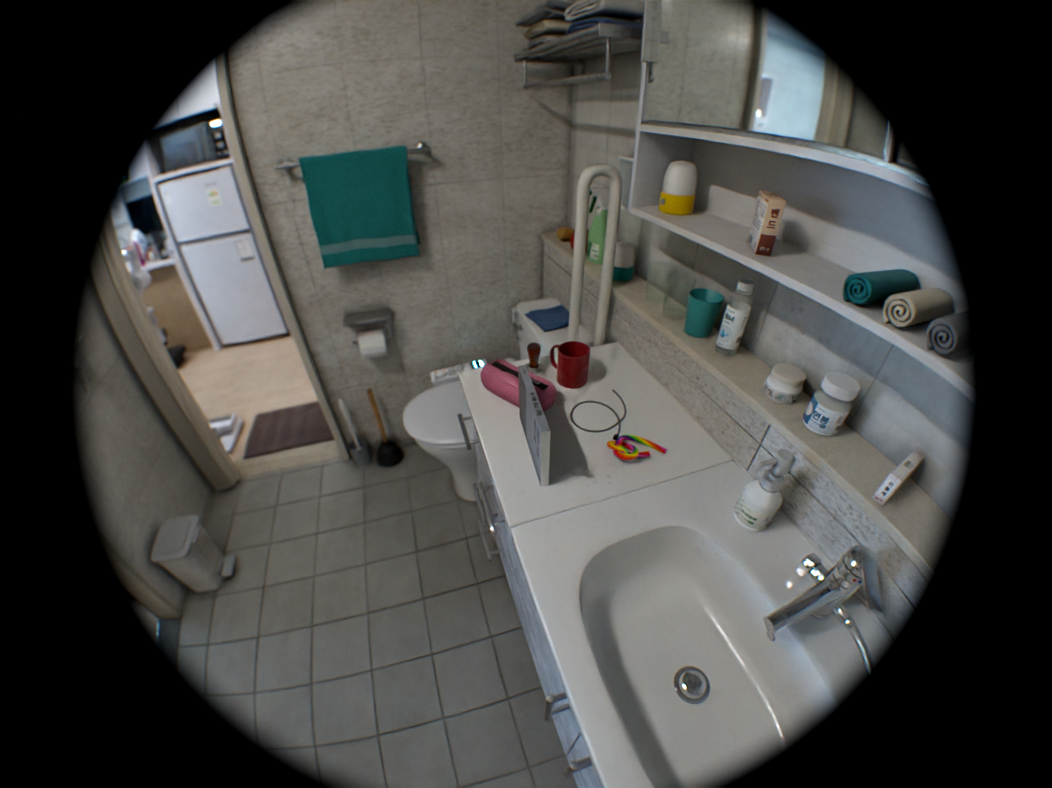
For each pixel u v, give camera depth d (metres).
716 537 0.655
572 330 1.142
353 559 1.478
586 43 0.894
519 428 0.885
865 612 0.521
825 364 0.667
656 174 0.857
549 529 0.677
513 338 1.840
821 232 0.611
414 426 1.428
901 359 0.531
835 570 0.491
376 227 1.308
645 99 0.753
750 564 0.610
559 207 1.547
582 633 0.538
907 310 0.397
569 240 1.466
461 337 1.752
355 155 1.161
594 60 1.138
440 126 1.255
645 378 1.034
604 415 0.917
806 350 0.701
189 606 1.273
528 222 1.545
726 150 0.760
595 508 0.711
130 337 1.222
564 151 1.425
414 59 1.115
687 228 0.740
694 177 0.783
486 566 1.461
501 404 0.955
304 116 1.111
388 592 1.375
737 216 0.779
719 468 0.780
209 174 2.138
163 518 1.314
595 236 1.240
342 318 1.535
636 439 0.833
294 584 1.384
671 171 0.789
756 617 0.584
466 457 1.456
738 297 0.839
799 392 0.675
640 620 0.671
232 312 2.663
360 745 0.978
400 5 1.009
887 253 0.512
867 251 0.542
